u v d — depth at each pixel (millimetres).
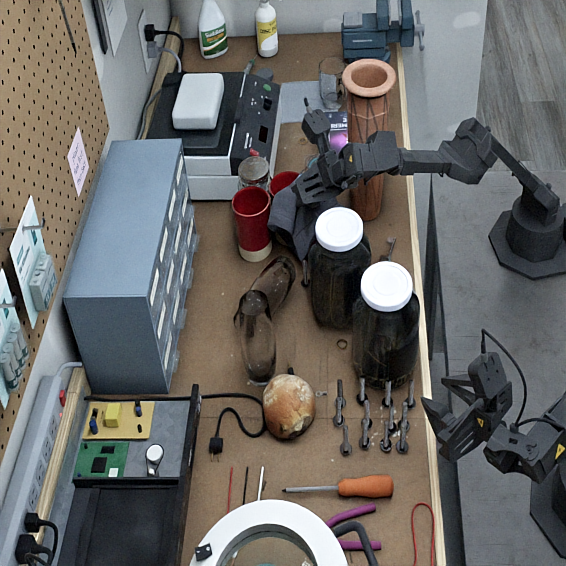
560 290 1749
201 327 1534
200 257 1661
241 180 1637
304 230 1572
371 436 1344
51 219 1266
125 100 1762
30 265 1098
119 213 1426
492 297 1751
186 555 1229
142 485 1274
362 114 1522
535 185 1700
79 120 1399
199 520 1267
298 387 1346
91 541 1221
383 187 1763
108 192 1467
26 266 1083
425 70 2275
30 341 1179
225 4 2190
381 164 1413
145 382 1418
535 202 1764
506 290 1761
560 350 1642
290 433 1336
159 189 1462
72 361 1417
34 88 1202
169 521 1229
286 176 1648
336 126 1850
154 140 1563
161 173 1492
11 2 1123
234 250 1667
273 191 1642
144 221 1407
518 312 1717
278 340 1498
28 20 1182
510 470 1136
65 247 1326
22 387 1150
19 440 1190
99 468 1322
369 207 1664
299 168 1829
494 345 1663
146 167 1508
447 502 2107
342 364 1449
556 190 1963
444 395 2331
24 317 1159
